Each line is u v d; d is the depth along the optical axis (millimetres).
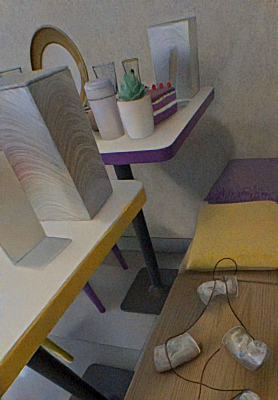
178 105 704
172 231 1422
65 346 1207
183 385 503
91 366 1091
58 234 351
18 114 262
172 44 650
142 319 1245
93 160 351
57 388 1071
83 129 325
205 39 775
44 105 262
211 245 656
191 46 658
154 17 764
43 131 272
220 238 669
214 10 723
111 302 1350
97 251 328
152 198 1279
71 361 1144
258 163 919
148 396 499
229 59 798
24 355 247
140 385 516
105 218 361
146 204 1318
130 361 1104
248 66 800
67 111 294
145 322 1230
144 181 1214
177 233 1425
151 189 1239
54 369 627
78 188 327
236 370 507
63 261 308
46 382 1097
